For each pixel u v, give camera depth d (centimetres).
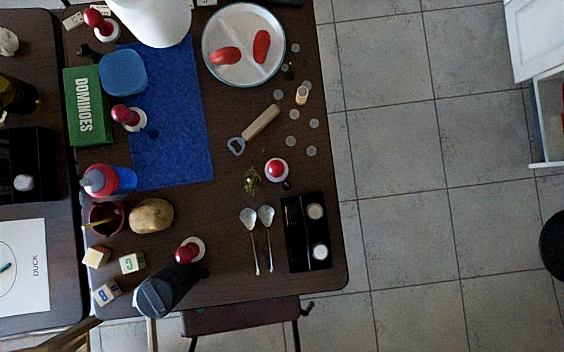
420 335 158.1
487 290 158.7
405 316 158.4
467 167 160.6
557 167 160.6
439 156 160.8
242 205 85.8
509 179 160.4
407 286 159.0
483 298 158.6
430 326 158.2
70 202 85.9
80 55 84.0
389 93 161.8
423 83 161.9
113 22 85.9
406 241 159.5
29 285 85.1
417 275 159.0
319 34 162.8
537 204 160.1
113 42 87.2
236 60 82.4
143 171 85.7
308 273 85.2
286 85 86.8
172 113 86.1
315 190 85.9
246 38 86.4
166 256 85.4
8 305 85.0
